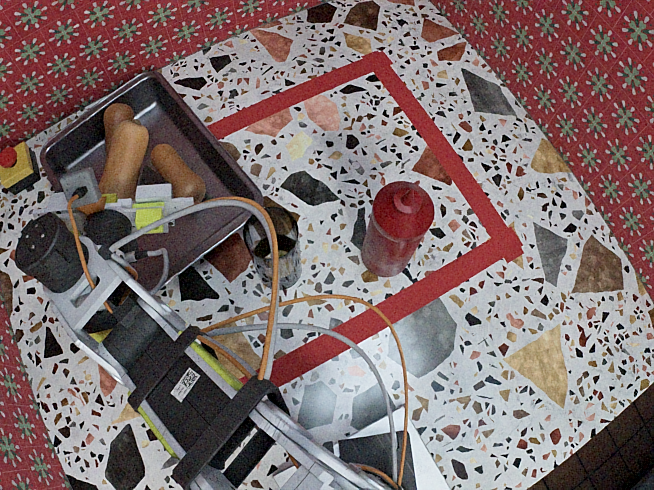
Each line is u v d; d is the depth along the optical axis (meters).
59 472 0.641
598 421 0.702
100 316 0.439
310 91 0.896
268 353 0.327
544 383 0.725
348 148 0.856
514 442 0.694
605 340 0.749
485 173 0.847
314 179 0.834
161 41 0.849
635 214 0.734
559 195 0.838
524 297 0.773
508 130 0.880
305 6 0.962
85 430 0.684
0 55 0.648
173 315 0.425
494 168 0.851
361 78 0.909
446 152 0.858
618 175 0.735
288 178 0.834
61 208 0.511
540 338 0.750
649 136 0.626
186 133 0.853
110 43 0.780
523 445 0.692
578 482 1.476
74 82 0.809
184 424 0.327
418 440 0.683
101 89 0.868
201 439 0.302
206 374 0.348
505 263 0.792
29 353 0.720
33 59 0.701
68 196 0.465
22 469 0.547
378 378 0.501
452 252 0.796
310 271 0.781
